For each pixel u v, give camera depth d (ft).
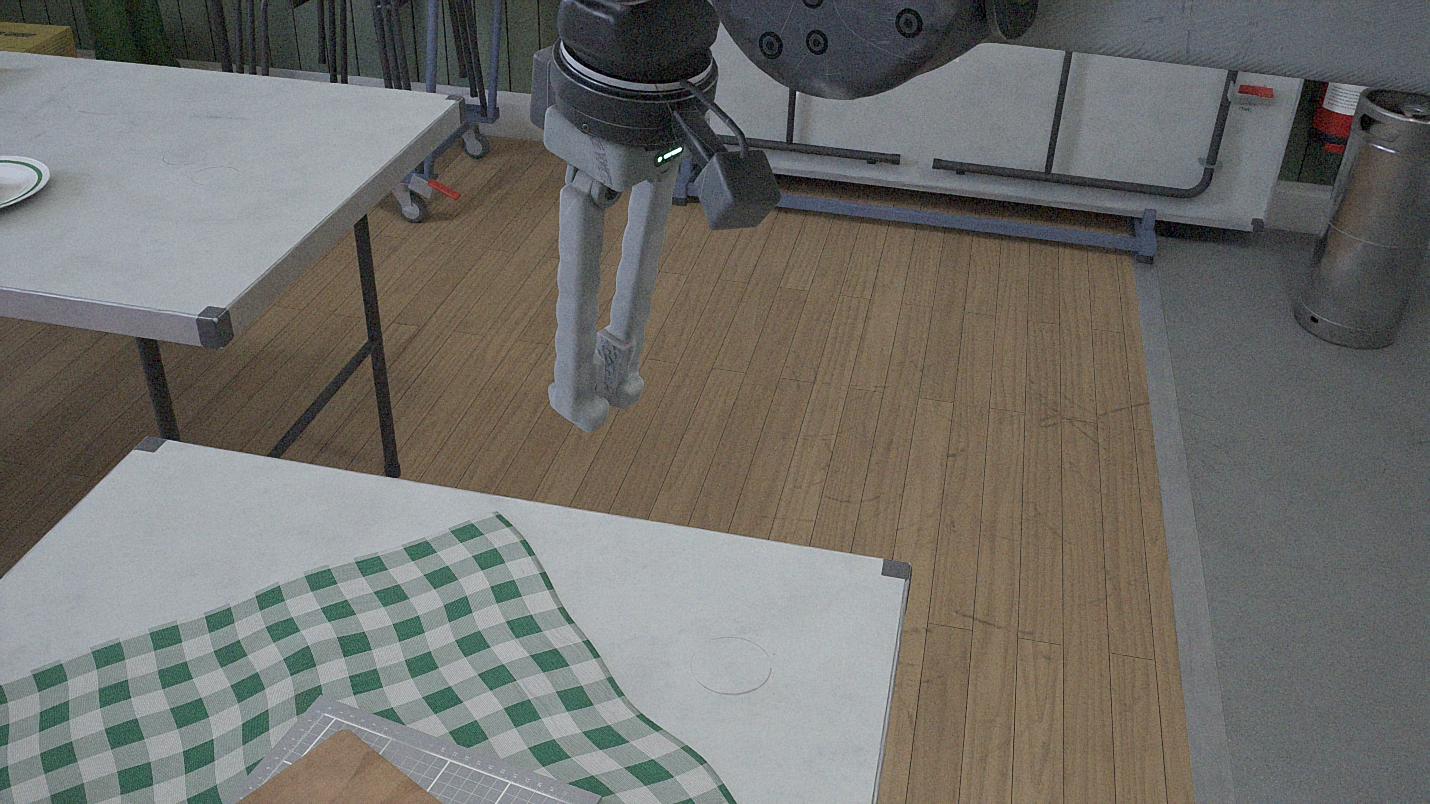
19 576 3.534
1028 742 6.324
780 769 3.066
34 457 8.012
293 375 8.918
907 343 9.564
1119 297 10.293
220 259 5.166
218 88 6.820
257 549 3.673
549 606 3.511
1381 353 9.685
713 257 10.638
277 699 3.190
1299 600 7.269
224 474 3.965
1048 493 8.058
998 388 9.078
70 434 8.235
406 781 2.970
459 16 11.461
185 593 3.506
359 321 9.573
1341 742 6.366
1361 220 9.260
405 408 8.621
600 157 1.732
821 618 3.514
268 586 3.536
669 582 3.618
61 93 6.709
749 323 9.736
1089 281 10.510
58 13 13.080
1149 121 10.635
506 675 3.291
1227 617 7.133
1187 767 6.211
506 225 11.022
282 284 5.217
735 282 10.282
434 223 11.013
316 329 9.455
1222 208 10.890
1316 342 9.792
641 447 8.334
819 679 3.320
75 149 6.079
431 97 6.783
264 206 5.597
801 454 8.327
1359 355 9.648
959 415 8.771
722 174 1.618
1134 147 10.779
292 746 3.052
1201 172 10.766
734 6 1.408
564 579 3.614
